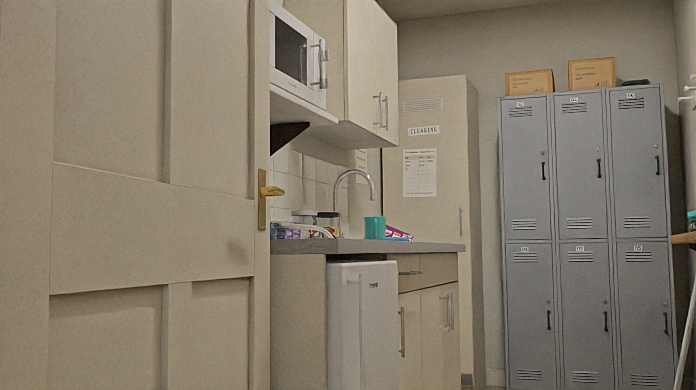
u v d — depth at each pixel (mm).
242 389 1580
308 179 3241
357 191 3921
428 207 4214
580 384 3881
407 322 2541
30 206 887
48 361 932
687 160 3939
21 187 872
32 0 903
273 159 2891
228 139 1547
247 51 1676
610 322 3854
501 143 4136
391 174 4310
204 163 1423
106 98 1086
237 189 1588
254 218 1650
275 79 2048
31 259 886
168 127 1260
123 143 1129
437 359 2986
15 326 854
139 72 1185
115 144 1106
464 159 4163
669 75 4257
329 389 1773
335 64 2948
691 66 3637
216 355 1450
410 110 4299
